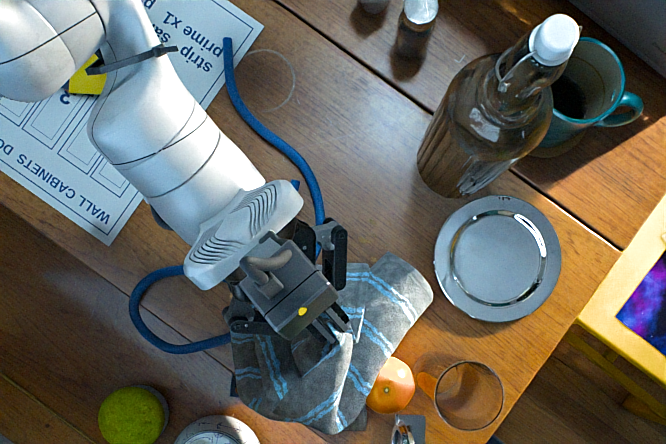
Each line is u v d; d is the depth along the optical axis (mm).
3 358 940
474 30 659
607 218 655
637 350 947
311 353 588
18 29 300
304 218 655
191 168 383
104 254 655
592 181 656
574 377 1400
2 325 941
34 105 656
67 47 323
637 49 646
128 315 942
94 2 323
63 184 655
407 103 657
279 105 657
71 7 315
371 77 658
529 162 656
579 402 1398
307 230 477
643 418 1398
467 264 651
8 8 296
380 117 657
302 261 350
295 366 620
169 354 940
